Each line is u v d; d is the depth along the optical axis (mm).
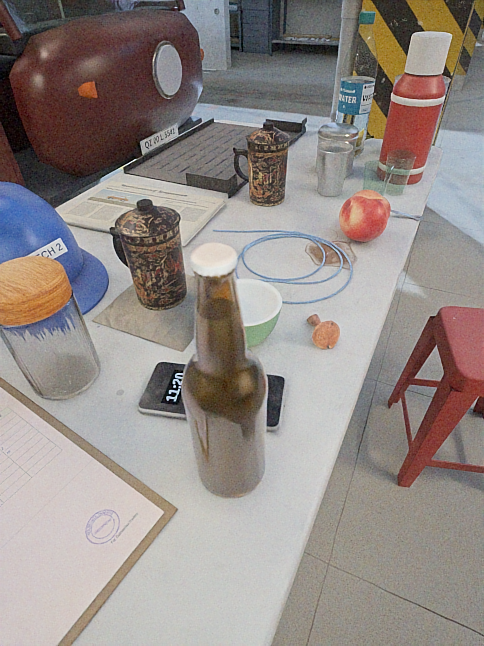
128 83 1445
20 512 372
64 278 406
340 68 2063
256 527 362
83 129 1430
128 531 358
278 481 394
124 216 529
